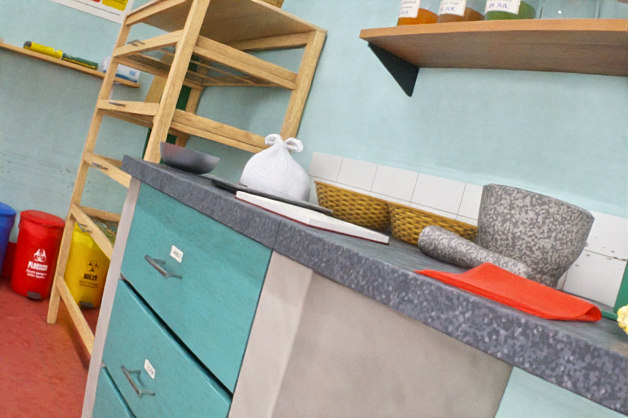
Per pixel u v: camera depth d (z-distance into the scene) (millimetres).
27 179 2648
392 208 1103
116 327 1274
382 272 578
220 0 1703
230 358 834
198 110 2510
